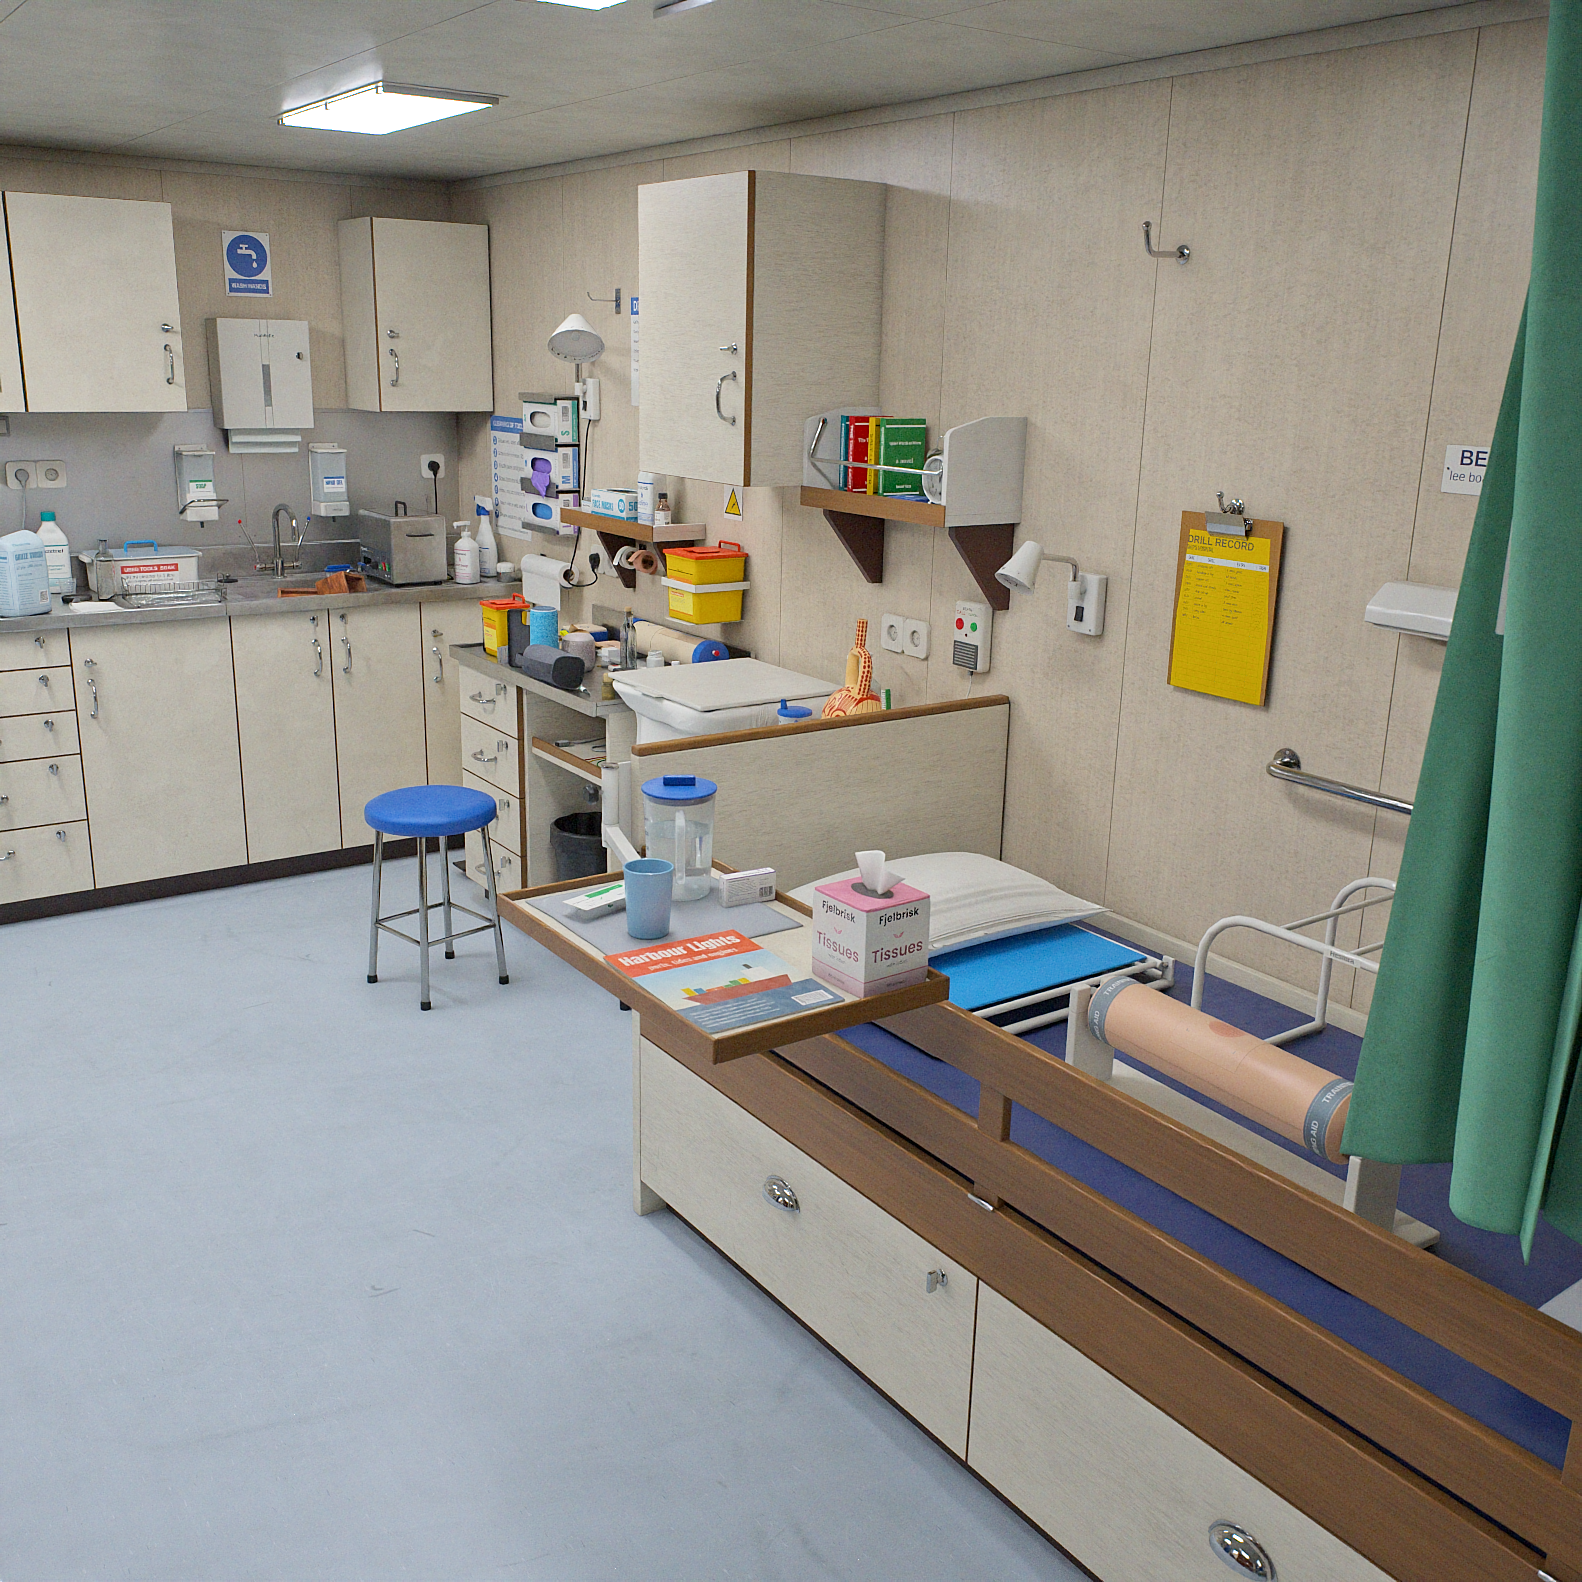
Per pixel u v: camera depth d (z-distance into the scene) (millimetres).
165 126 4070
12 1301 2788
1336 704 2695
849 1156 2462
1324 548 2671
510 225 4995
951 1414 2333
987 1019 2697
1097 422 3056
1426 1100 1608
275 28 2743
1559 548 1346
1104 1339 2031
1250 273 2717
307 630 4807
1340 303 2580
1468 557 1460
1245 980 2909
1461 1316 1585
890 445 3390
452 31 2731
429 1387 2587
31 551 4367
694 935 2233
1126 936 3146
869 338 3543
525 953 4438
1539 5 2243
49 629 4383
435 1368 2635
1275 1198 1763
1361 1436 1765
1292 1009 2770
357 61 3049
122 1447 2429
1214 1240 2036
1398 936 1566
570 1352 2685
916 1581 2203
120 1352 2656
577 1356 2675
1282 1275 1964
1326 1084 2012
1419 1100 1606
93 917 4629
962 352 3345
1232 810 2915
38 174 4616
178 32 2802
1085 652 3170
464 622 5101
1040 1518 2193
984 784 3378
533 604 5242
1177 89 2790
